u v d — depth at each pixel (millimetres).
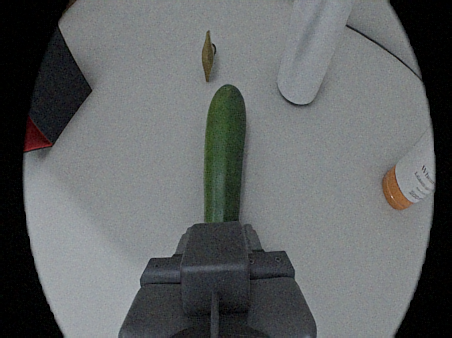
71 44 339
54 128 242
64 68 228
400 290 183
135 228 208
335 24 179
